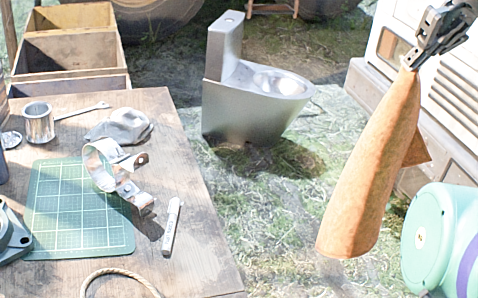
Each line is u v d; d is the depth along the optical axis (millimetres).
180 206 862
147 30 3447
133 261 741
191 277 714
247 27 4071
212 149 2413
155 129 1092
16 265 718
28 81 1876
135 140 1027
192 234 799
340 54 3628
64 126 1093
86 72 1909
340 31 4133
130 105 1187
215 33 2117
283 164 2310
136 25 3407
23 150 1002
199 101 2856
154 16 3399
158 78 3117
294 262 1741
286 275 1683
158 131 1085
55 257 736
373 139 595
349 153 2401
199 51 3544
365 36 4066
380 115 584
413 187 1752
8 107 1101
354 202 630
